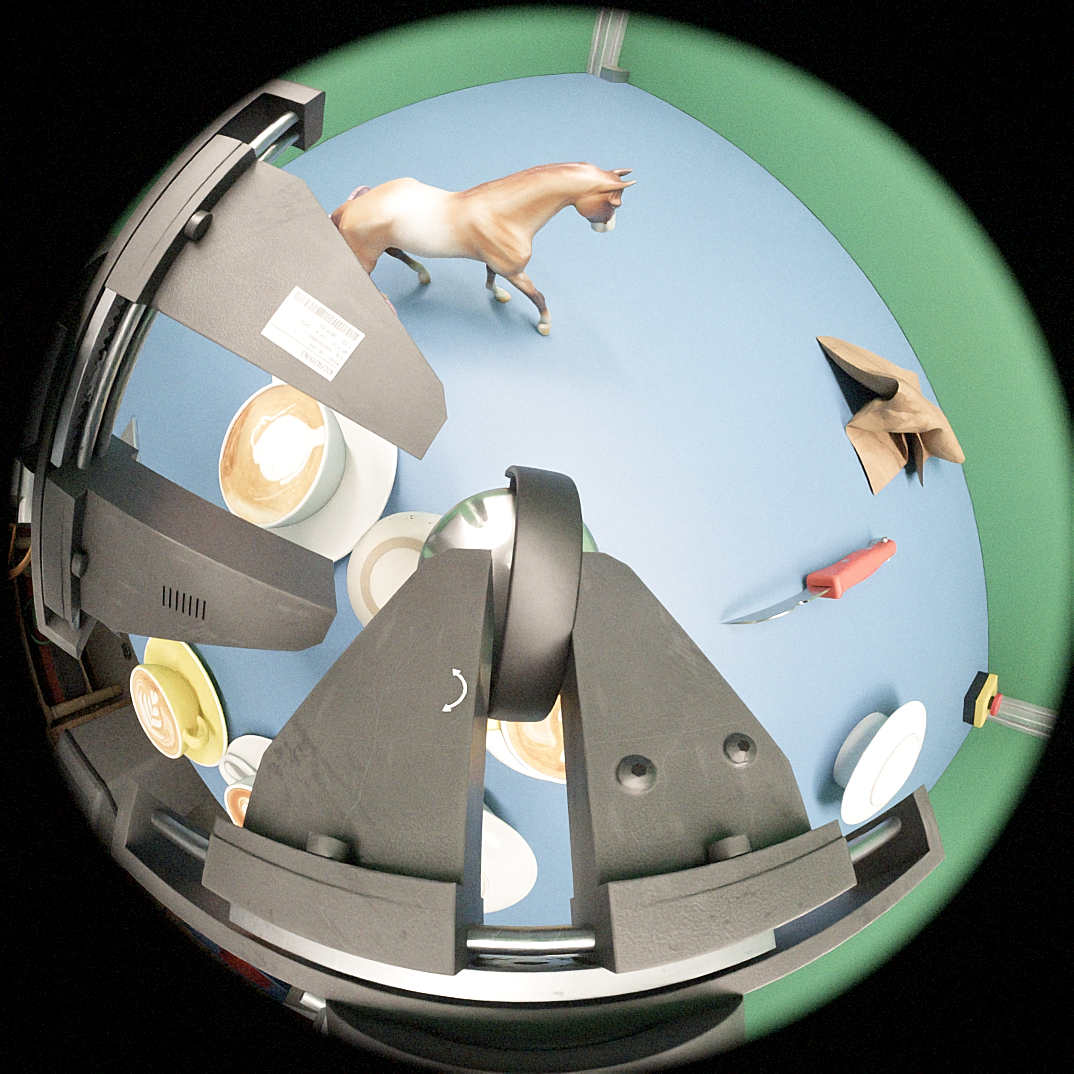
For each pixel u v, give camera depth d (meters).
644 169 0.285
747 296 0.288
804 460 0.289
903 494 0.298
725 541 0.284
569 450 0.278
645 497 0.280
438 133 0.272
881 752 0.229
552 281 0.278
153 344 0.250
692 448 0.283
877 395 0.298
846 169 0.184
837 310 0.296
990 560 0.295
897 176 0.121
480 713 0.066
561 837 0.275
